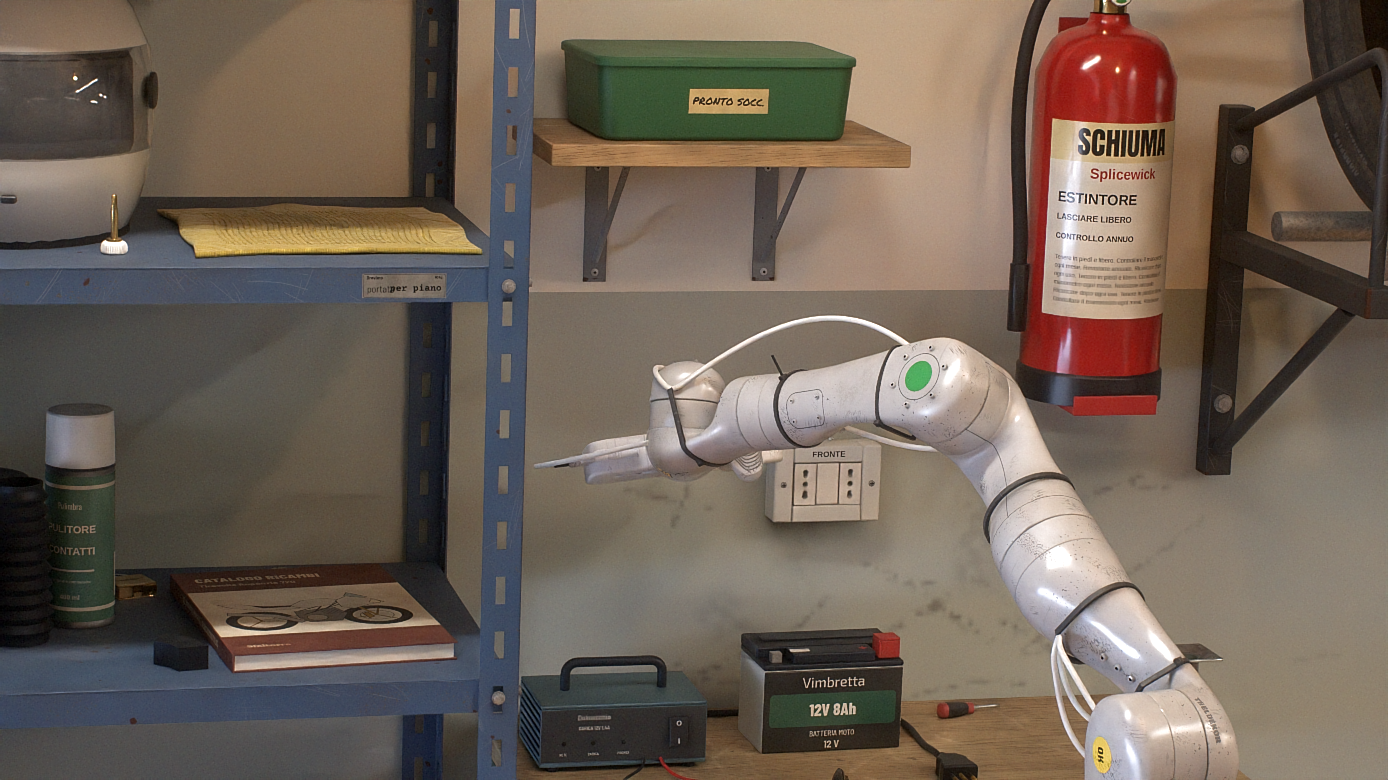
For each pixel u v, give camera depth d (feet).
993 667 12.044
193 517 11.257
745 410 10.051
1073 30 11.285
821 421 9.841
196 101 10.987
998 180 11.685
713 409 10.287
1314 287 11.046
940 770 11.059
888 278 11.662
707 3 11.320
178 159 11.010
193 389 11.172
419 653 10.230
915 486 11.837
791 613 11.823
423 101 11.135
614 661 11.158
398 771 11.600
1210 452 11.960
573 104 11.032
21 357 11.018
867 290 11.652
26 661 10.087
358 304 11.245
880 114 11.538
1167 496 12.070
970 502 11.898
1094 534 9.138
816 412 9.847
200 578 10.881
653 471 11.065
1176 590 12.151
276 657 10.080
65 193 9.800
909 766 11.222
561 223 11.352
